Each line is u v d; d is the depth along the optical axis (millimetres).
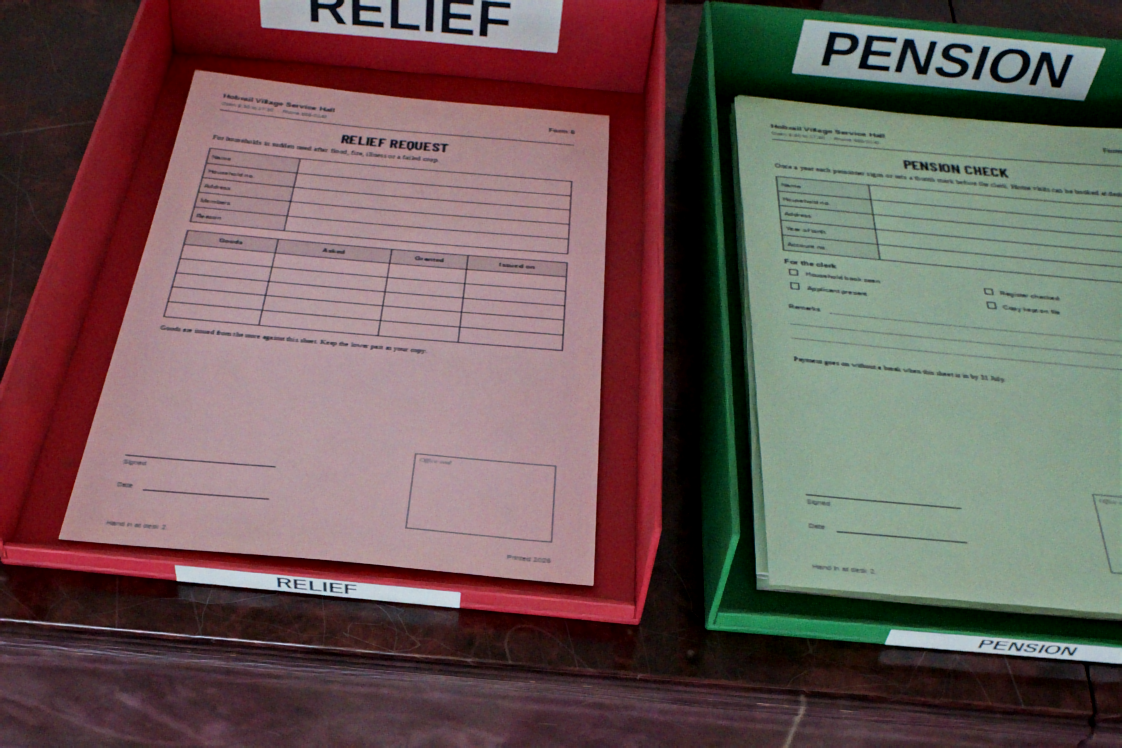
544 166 748
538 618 598
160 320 675
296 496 619
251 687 604
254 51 786
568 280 700
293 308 684
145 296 683
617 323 689
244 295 687
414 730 621
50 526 608
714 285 642
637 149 761
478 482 628
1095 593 585
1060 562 593
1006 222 711
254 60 791
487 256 708
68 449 632
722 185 748
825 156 732
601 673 586
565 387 661
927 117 760
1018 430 634
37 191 730
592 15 754
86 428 639
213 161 738
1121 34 850
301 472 627
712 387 626
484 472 632
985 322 671
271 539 606
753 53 764
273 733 631
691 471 645
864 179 724
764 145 735
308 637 588
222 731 632
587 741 618
